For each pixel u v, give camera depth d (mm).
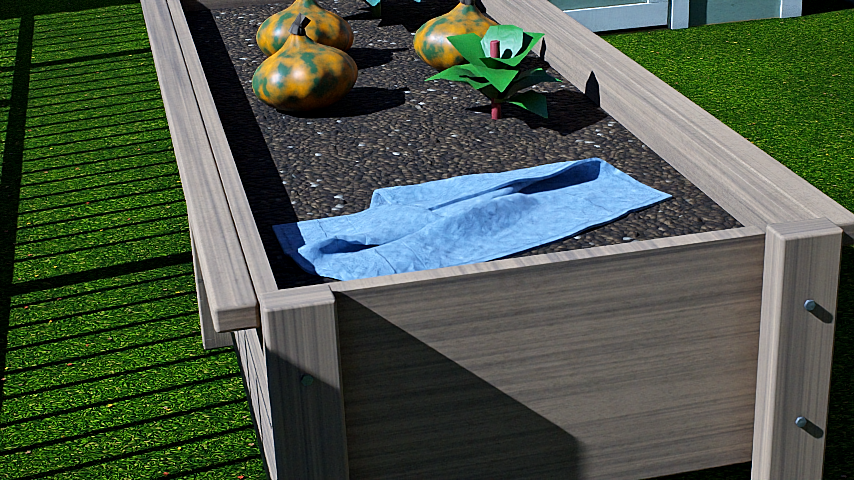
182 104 1954
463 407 1449
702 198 1700
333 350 1342
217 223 1538
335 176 1821
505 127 1979
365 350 1396
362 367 1403
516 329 1428
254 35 2513
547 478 1508
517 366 1445
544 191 1727
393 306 1385
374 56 2352
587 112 2028
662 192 1712
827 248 1433
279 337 1323
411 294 1385
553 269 1412
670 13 5312
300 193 1769
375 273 1503
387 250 1539
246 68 2314
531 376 1454
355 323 1382
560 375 1462
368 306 1378
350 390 1409
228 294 1366
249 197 1762
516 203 1658
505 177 1720
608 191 1723
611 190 1725
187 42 2269
